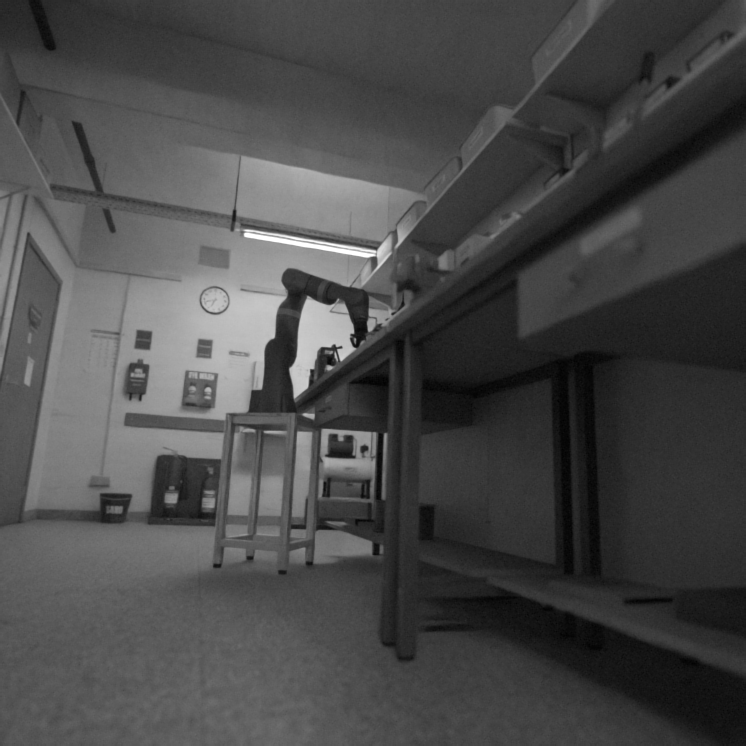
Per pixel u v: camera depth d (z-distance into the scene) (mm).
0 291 3424
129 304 5254
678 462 1379
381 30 3180
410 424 1447
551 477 1870
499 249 987
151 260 5397
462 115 3790
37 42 2981
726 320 786
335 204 5216
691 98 601
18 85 2660
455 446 2598
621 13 1418
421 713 1023
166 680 1130
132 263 5335
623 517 1537
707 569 1272
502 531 2129
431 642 1499
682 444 1373
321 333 5801
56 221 4295
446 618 1786
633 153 690
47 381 4647
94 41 3081
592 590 1194
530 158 2054
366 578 2495
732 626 908
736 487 1224
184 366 5306
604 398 1660
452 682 1195
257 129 3290
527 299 930
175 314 5371
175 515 4848
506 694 1137
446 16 3067
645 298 713
